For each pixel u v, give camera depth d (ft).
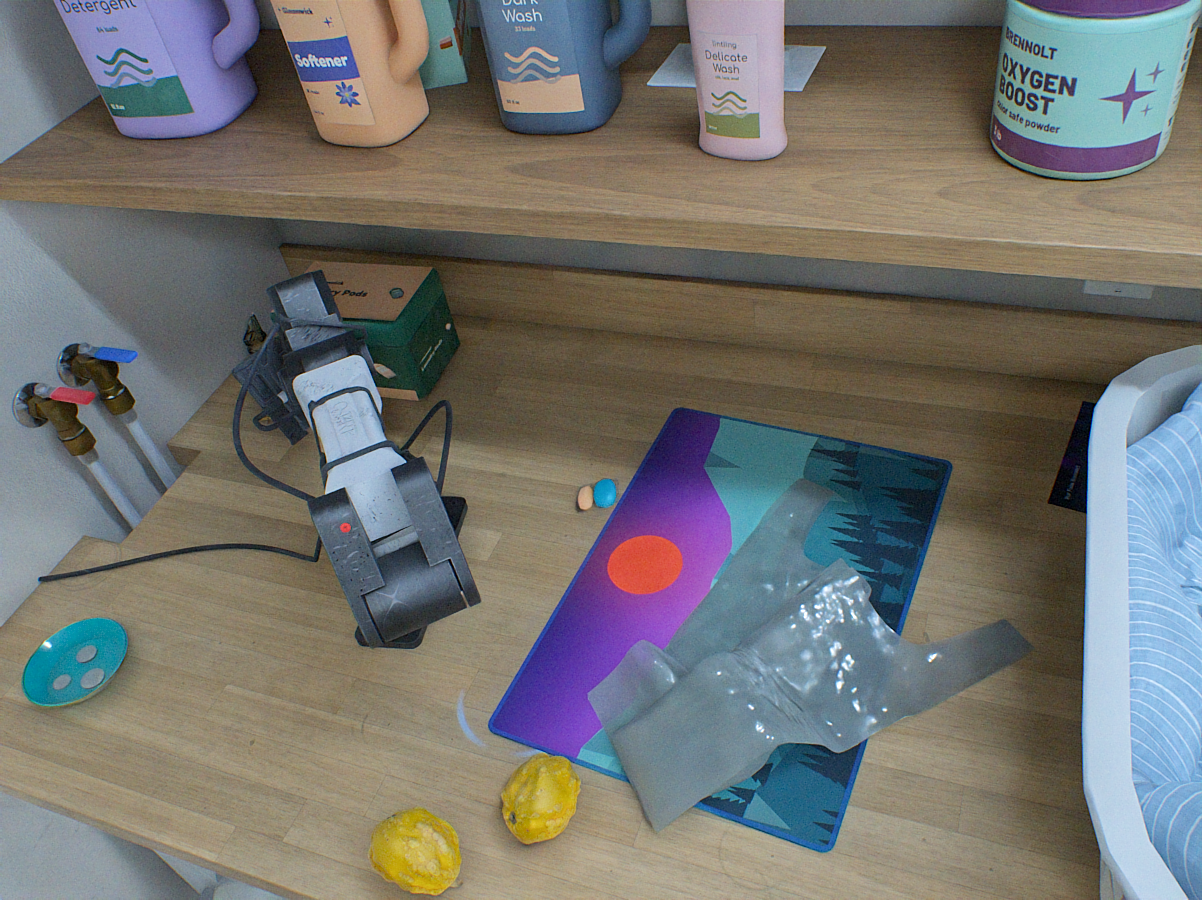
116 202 3.135
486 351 4.370
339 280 4.186
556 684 3.078
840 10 3.115
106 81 3.133
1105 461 2.294
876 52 2.956
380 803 2.881
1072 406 3.621
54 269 3.607
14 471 3.573
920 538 3.280
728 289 3.966
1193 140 2.371
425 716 3.072
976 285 3.629
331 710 3.137
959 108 2.642
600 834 2.720
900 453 3.566
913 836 2.592
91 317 3.789
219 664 3.333
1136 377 2.475
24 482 3.618
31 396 3.564
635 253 4.066
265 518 3.811
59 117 3.532
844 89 2.813
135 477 4.106
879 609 3.104
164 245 4.071
